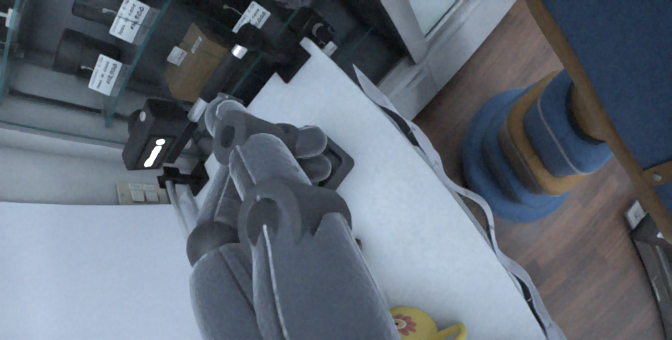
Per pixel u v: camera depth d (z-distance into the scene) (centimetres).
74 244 32.6
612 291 44.3
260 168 7.3
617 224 51.4
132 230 41.7
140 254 39.5
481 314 20.2
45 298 23.7
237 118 8.6
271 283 5.2
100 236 36.8
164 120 34.4
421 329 21.2
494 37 103.3
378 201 30.6
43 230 30.0
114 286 32.6
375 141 32.1
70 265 29.9
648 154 6.8
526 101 48.0
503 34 100.1
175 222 49.1
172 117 35.6
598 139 23.3
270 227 6.0
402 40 73.8
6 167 32.0
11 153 34.2
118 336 27.3
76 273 29.7
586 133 25.1
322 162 14.7
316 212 6.1
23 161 35.6
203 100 37.6
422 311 24.4
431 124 122.0
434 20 82.9
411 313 24.0
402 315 23.9
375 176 31.4
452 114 115.6
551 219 76.8
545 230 77.8
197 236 7.4
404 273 26.9
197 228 7.8
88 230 35.9
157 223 46.2
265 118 44.2
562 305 62.1
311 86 39.4
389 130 31.1
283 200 6.1
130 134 36.3
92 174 46.8
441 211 25.7
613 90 9.3
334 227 6.0
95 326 26.2
